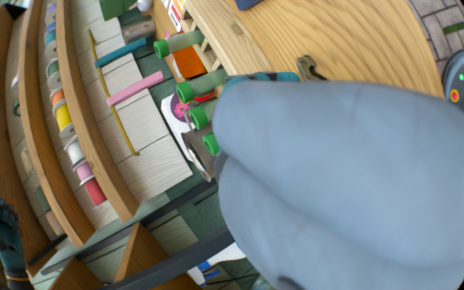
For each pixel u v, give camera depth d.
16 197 0.264
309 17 0.117
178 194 0.563
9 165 0.274
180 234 0.554
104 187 0.368
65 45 0.330
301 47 0.146
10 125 0.309
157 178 0.528
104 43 0.482
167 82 0.579
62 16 0.310
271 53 0.184
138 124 0.520
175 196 0.559
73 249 0.402
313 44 0.132
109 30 0.487
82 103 0.389
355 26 0.087
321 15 0.106
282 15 0.139
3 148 0.253
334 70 0.129
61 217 0.308
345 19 0.091
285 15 0.136
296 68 0.167
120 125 0.422
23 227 0.237
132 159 0.506
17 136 0.329
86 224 0.400
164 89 0.574
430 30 0.219
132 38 0.454
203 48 0.205
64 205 0.337
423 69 0.053
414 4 0.217
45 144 0.354
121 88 0.505
